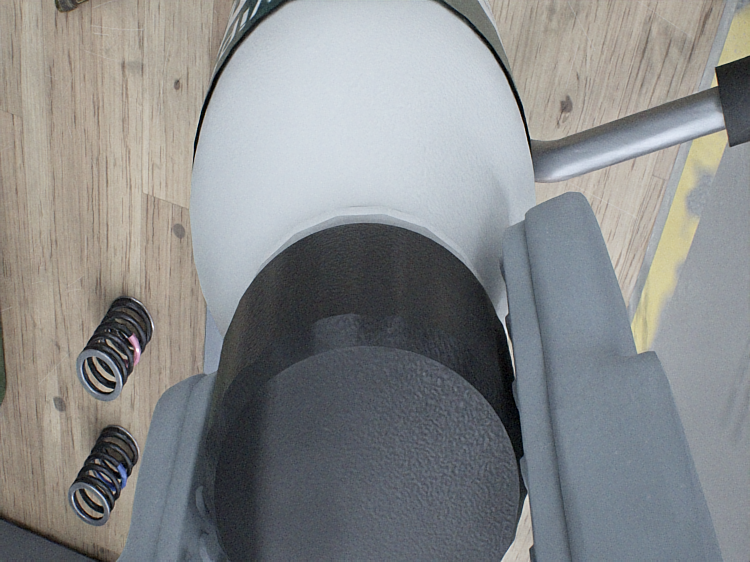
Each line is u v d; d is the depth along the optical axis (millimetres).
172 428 113
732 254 1463
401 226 103
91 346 567
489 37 134
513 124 125
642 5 434
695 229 1459
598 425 79
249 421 89
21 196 586
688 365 1577
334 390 88
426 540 96
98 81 531
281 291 94
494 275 117
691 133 393
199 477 108
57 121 552
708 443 1640
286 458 91
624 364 82
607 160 409
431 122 114
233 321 102
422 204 109
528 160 129
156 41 509
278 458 91
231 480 92
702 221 1451
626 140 403
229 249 117
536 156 423
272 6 130
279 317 90
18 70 542
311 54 117
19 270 616
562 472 78
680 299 1524
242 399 88
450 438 90
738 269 1472
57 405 668
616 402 80
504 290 120
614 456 76
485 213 115
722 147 1387
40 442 692
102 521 633
